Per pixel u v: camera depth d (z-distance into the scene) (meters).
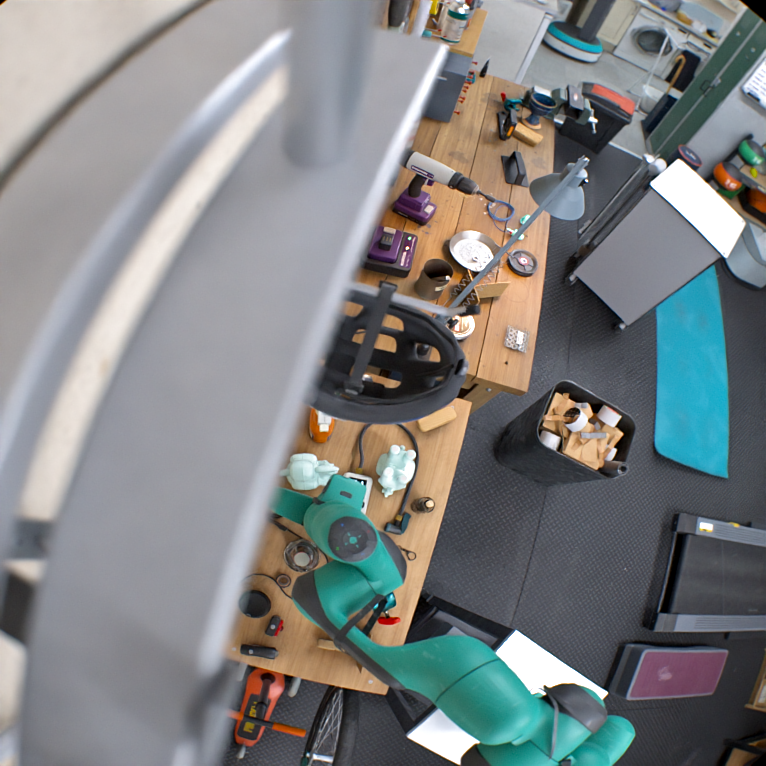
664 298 1.972
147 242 0.310
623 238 1.931
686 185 1.657
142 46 0.186
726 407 2.325
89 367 0.289
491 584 1.866
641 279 2.012
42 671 0.102
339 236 0.163
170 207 0.322
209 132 0.155
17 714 0.094
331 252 0.161
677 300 2.519
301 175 0.172
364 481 1.060
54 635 0.108
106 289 0.133
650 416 2.230
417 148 1.417
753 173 2.461
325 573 0.694
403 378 0.761
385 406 0.666
